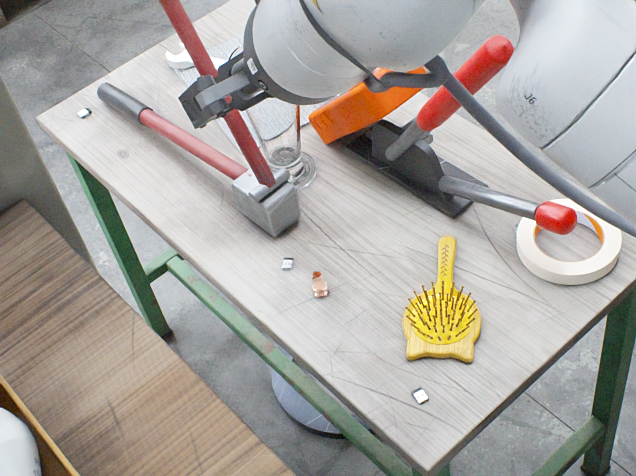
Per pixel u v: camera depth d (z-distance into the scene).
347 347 1.013
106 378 0.647
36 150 0.770
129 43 2.391
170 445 0.605
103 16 2.489
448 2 0.361
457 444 0.921
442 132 1.217
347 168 1.196
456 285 1.049
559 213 0.968
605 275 1.031
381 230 1.118
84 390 0.643
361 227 1.126
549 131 0.375
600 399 1.294
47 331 0.682
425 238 1.101
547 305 1.015
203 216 1.174
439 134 1.215
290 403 1.596
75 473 0.550
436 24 0.363
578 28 0.358
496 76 2.115
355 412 0.974
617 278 1.026
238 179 1.123
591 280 1.025
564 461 1.296
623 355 1.194
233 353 1.704
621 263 1.039
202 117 0.601
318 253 1.108
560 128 0.370
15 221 0.763
